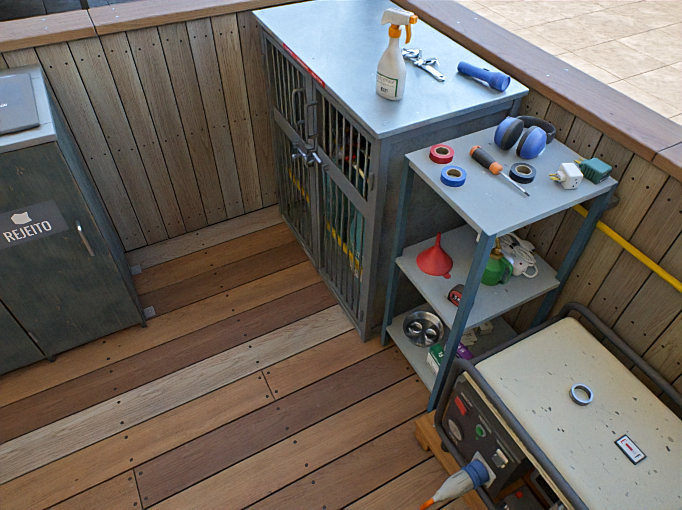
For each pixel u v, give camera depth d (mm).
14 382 1781
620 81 3495
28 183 1337
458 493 1308
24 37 1498
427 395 1778
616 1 4601
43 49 1558
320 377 1820
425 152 1286
